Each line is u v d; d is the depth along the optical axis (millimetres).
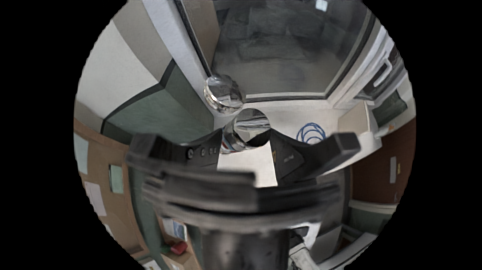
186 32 153
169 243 281
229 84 131
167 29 113
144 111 238
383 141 493
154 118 288
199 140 90
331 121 458
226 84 129
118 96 139
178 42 153
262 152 443
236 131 119
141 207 322
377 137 345
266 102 464
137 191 350
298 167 66
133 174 366
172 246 272
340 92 334
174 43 152
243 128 122
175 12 90
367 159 766
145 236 199
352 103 376
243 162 436
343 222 758
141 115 254
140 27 60
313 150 50
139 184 389
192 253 304
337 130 438
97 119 147
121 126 298
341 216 829
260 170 419
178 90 232
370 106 375
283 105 453
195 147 73
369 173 670
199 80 280
